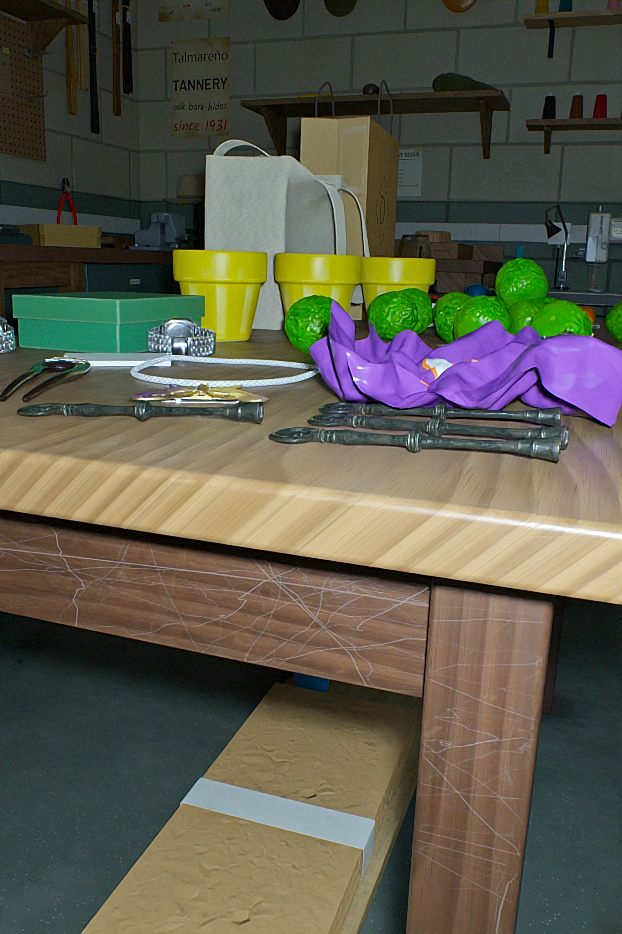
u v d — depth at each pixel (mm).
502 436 390
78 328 736
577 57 3087
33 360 673
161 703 1571
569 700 1623
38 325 754
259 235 1032
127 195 3757
